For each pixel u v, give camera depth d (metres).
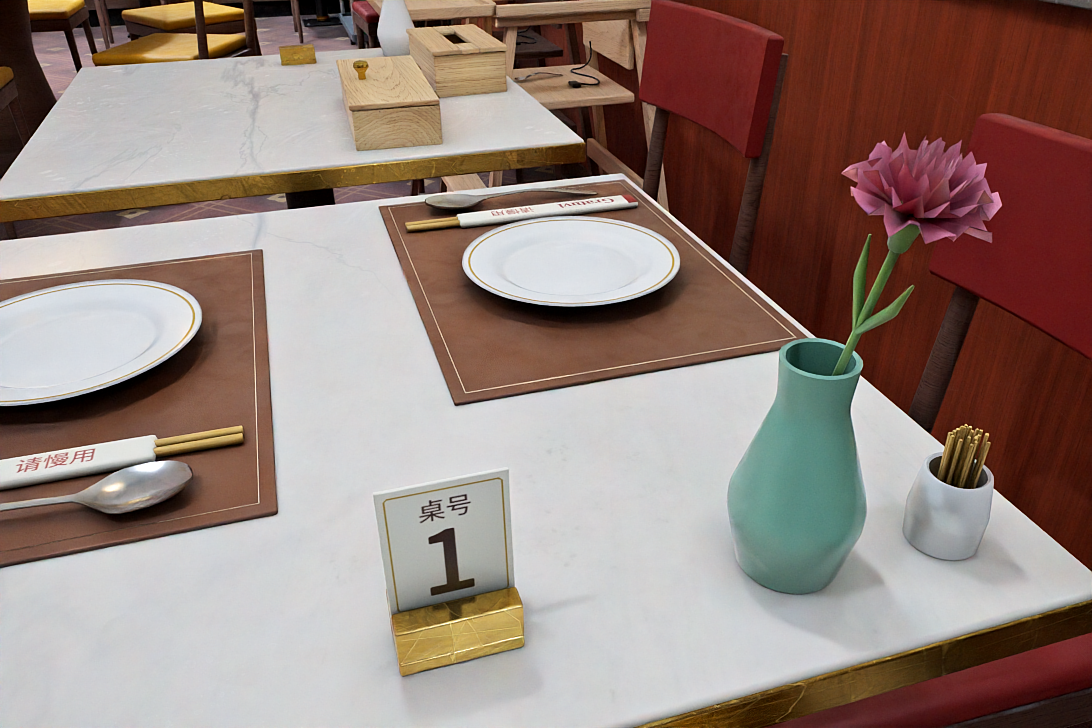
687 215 2.359
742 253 1.496
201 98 1.345
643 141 2.570
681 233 0.856
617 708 0.389
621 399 0.606
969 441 0.446
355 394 0.614
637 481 0.528
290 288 0.763
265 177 1.044
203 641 0.424
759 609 0.439
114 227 2.901
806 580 0.437
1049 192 0.878
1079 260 0.855
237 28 3.860
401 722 0.384
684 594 0.448
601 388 0.619
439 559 0.399
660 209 0.922
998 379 1.362
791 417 0.409
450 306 0.724
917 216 0.316
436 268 0.789
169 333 0.653
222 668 0.410
